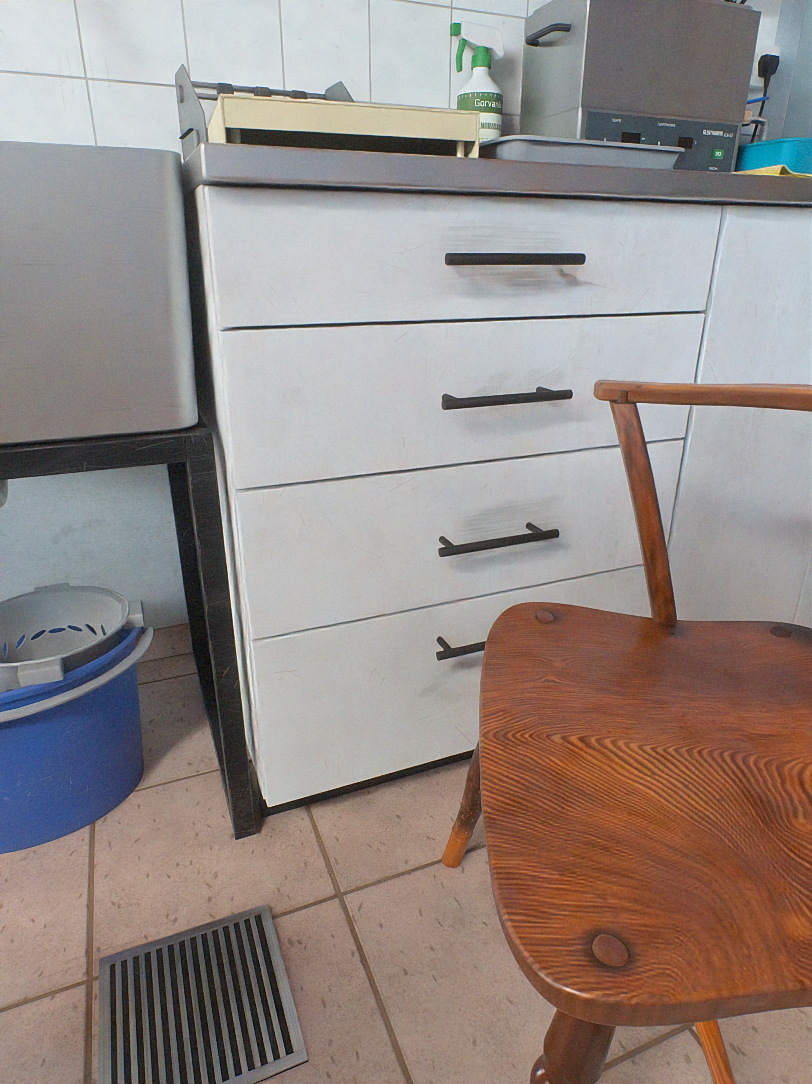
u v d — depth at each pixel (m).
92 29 1.004
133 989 0.772
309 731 0.901
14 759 0.893
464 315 0.774
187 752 1.144
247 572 0.786
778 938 0.394
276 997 0.766
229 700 0.886
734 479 1.034
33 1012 0.752
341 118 0.689
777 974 0.372
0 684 0.907
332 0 1.105
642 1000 0.357
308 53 1.119
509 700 0.608
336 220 0.686
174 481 1.255
